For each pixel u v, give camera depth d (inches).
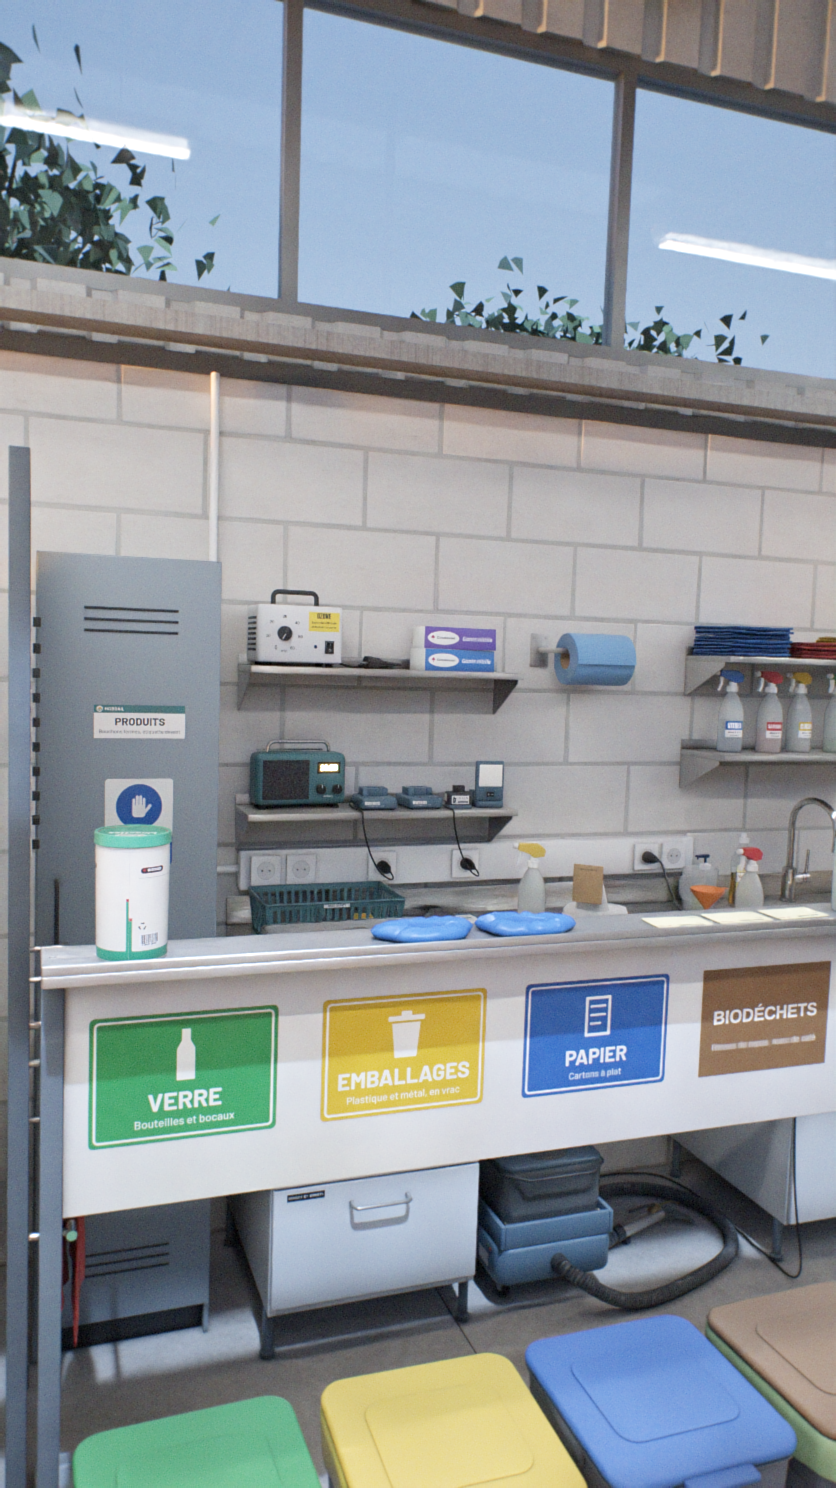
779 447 138.25
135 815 96.83
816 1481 62.95
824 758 133.30
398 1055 66.10
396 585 122.60
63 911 95.50
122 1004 60.17
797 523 140.23
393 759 124.37
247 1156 63.44
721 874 140.92
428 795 121.34
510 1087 68.96
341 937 64.90
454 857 125.53
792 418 136.73
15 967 63.38
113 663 95.02
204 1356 100.86
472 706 127.16
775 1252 120.29
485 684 127.41
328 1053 64.54
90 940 96.52
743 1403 63.45
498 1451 58.80
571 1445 61.53
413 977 65.99
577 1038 70.28
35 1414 92.74
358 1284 101.30
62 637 93.40
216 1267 115.30
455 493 124.00
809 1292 74.89
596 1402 62.92
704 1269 115.49
